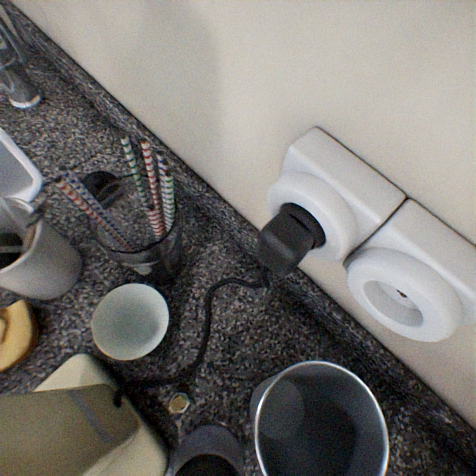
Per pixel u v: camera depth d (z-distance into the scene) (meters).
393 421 0.365
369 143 0.184
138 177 0.295
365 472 0.213
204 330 0.388
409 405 0.363
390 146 0.175
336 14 0.150
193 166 0.412
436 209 0.180
